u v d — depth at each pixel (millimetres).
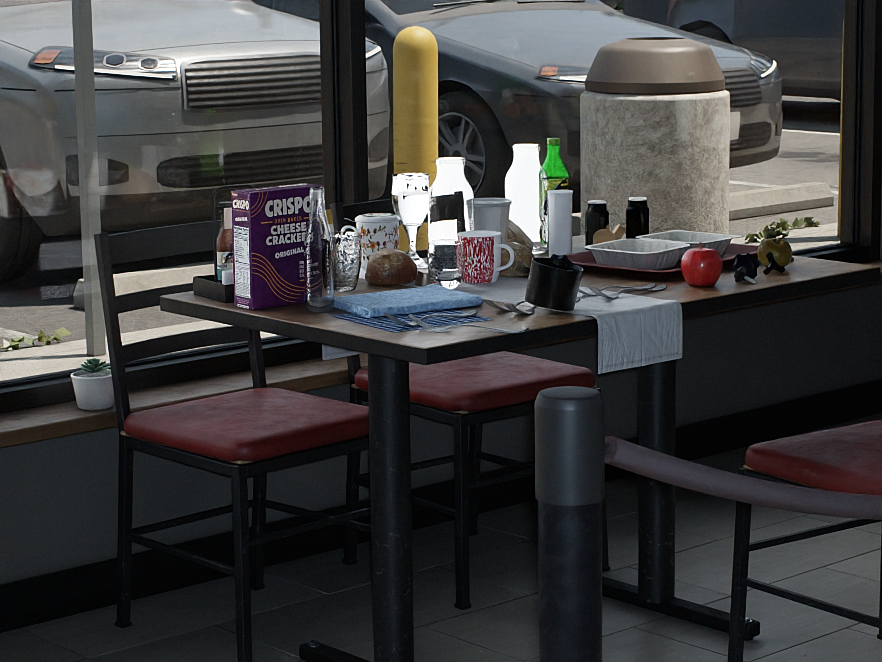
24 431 4318
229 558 4861
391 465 3983
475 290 4089
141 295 4471
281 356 4928
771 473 3994
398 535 4009
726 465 5807
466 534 4589
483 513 5367
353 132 4984
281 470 4945
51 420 4382
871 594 4662
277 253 3920
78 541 4603
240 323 3906
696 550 5016
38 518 4530
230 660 4302
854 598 4637
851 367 6302
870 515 2452
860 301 6292
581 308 3876
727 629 4393
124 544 4471
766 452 4012
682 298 3970
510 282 4176
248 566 4179
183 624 4535
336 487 5060
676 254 4304
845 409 6288
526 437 5454
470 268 4148
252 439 4172
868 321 6329
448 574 4858
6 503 4474
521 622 4514
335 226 4821
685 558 4954
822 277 4194
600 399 2108
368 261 4203
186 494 4776
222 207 4024
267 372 4832
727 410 5957
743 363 5977
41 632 4495
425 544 5100
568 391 2118
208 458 4216
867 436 4075
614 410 5656
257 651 4354
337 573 4879
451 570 4889
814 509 2382
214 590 4766
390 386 3957
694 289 4068
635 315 3845
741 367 5974
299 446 4234
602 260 4297
